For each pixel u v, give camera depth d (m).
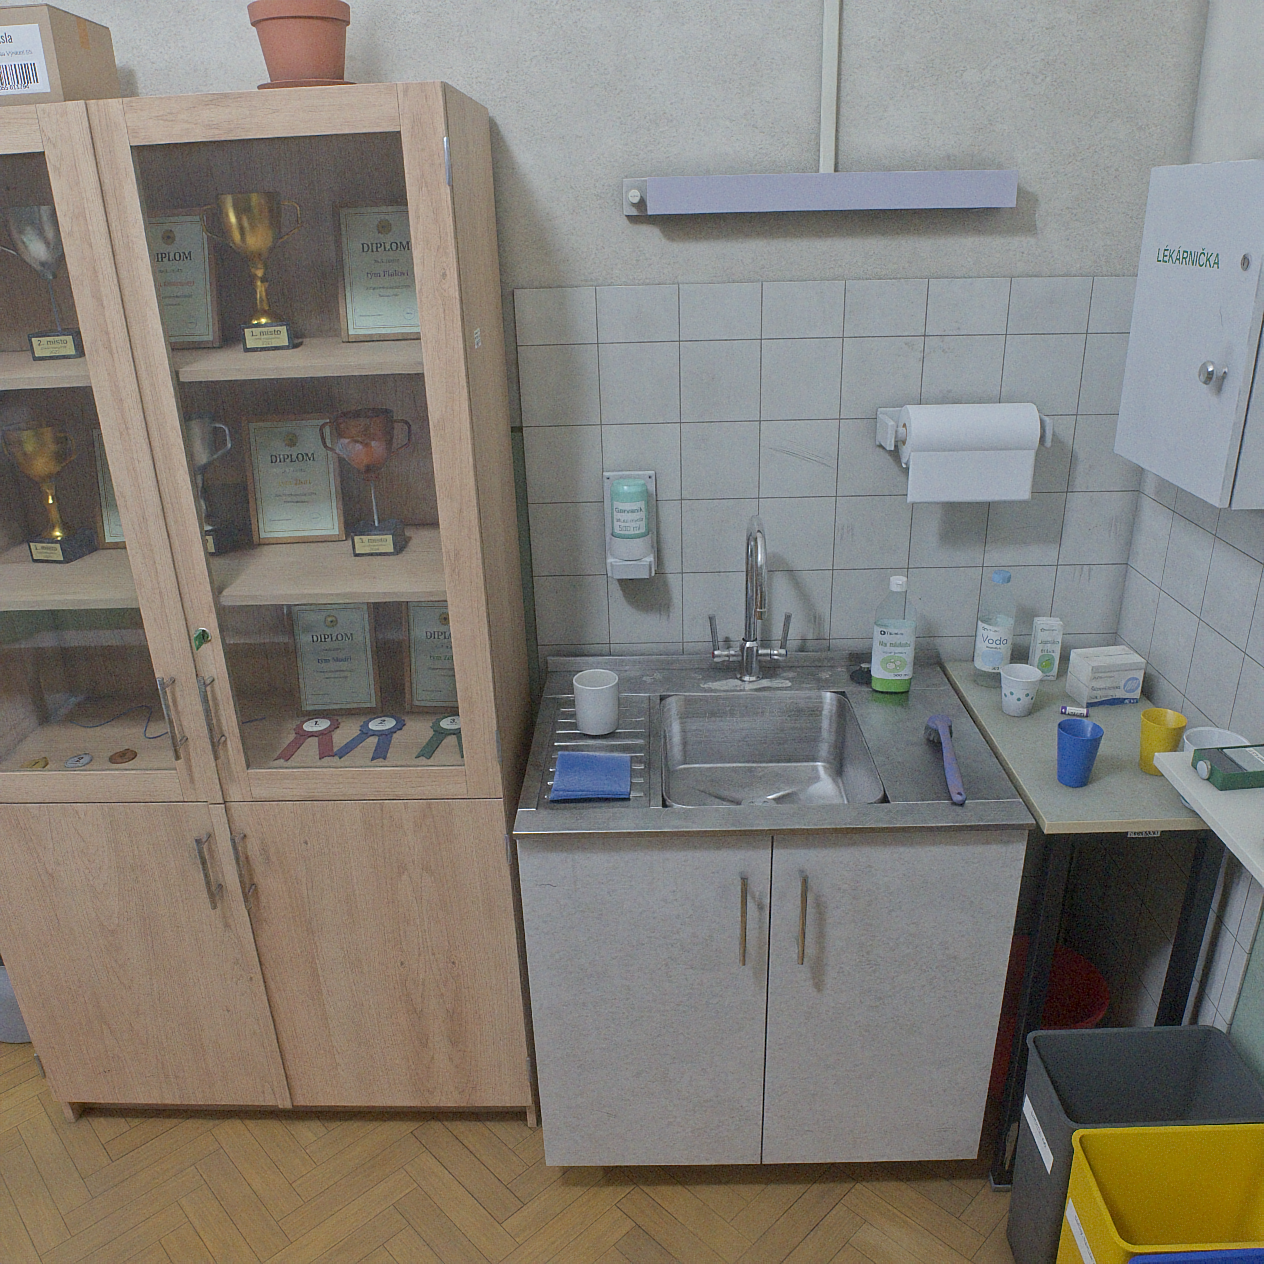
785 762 2.037
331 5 1.433
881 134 1.741
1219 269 1.389
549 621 2.091
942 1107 1.801
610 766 1.716
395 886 1.825
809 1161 1.857
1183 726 1.614
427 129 1.353
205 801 1.769
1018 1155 1.726
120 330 1.451
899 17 1.671
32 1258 1.808
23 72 1.431
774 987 1.699
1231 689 1.655
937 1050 1.749
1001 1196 1.888
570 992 1.709
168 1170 1.989
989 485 1.842
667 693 1.999
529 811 1.619
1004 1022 1.982
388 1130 2.076
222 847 1.791
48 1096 2.165
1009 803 1.597
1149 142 1.737
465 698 1.679
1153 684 1.926
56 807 1.774
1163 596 1.880
